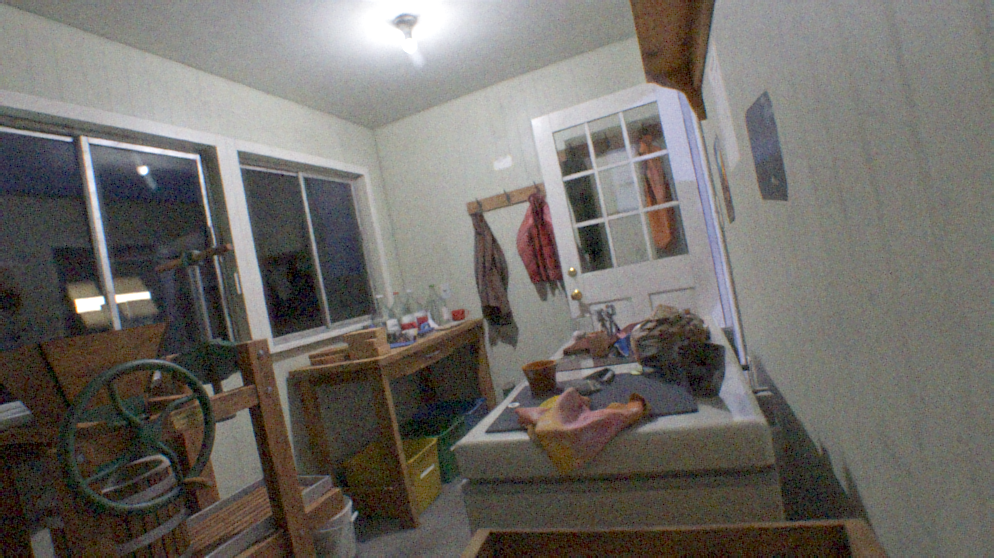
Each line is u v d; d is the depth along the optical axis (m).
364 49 2.442
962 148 0.259
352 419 2.845
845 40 0.381
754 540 0.498
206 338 1.737
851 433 0.586
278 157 2.656
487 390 3.365
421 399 3.579
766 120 0.716
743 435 0.669
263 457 1.629
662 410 0.785
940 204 0.293
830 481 0.745
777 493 0.659
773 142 0.703
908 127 0.313
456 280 3.486
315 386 2.545
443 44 2.566
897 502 0.462
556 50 2.918
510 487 0.808
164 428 1.301
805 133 0.543
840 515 0.713
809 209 0.591
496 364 3.421
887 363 0.431
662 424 0.736
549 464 0.780
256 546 1.522
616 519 0.746
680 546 0.525
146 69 2.013
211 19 1.915
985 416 0.285
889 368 0.428
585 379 1.022
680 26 1.203
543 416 0.837
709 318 1.562
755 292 1.222
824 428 0.727
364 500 2.395
